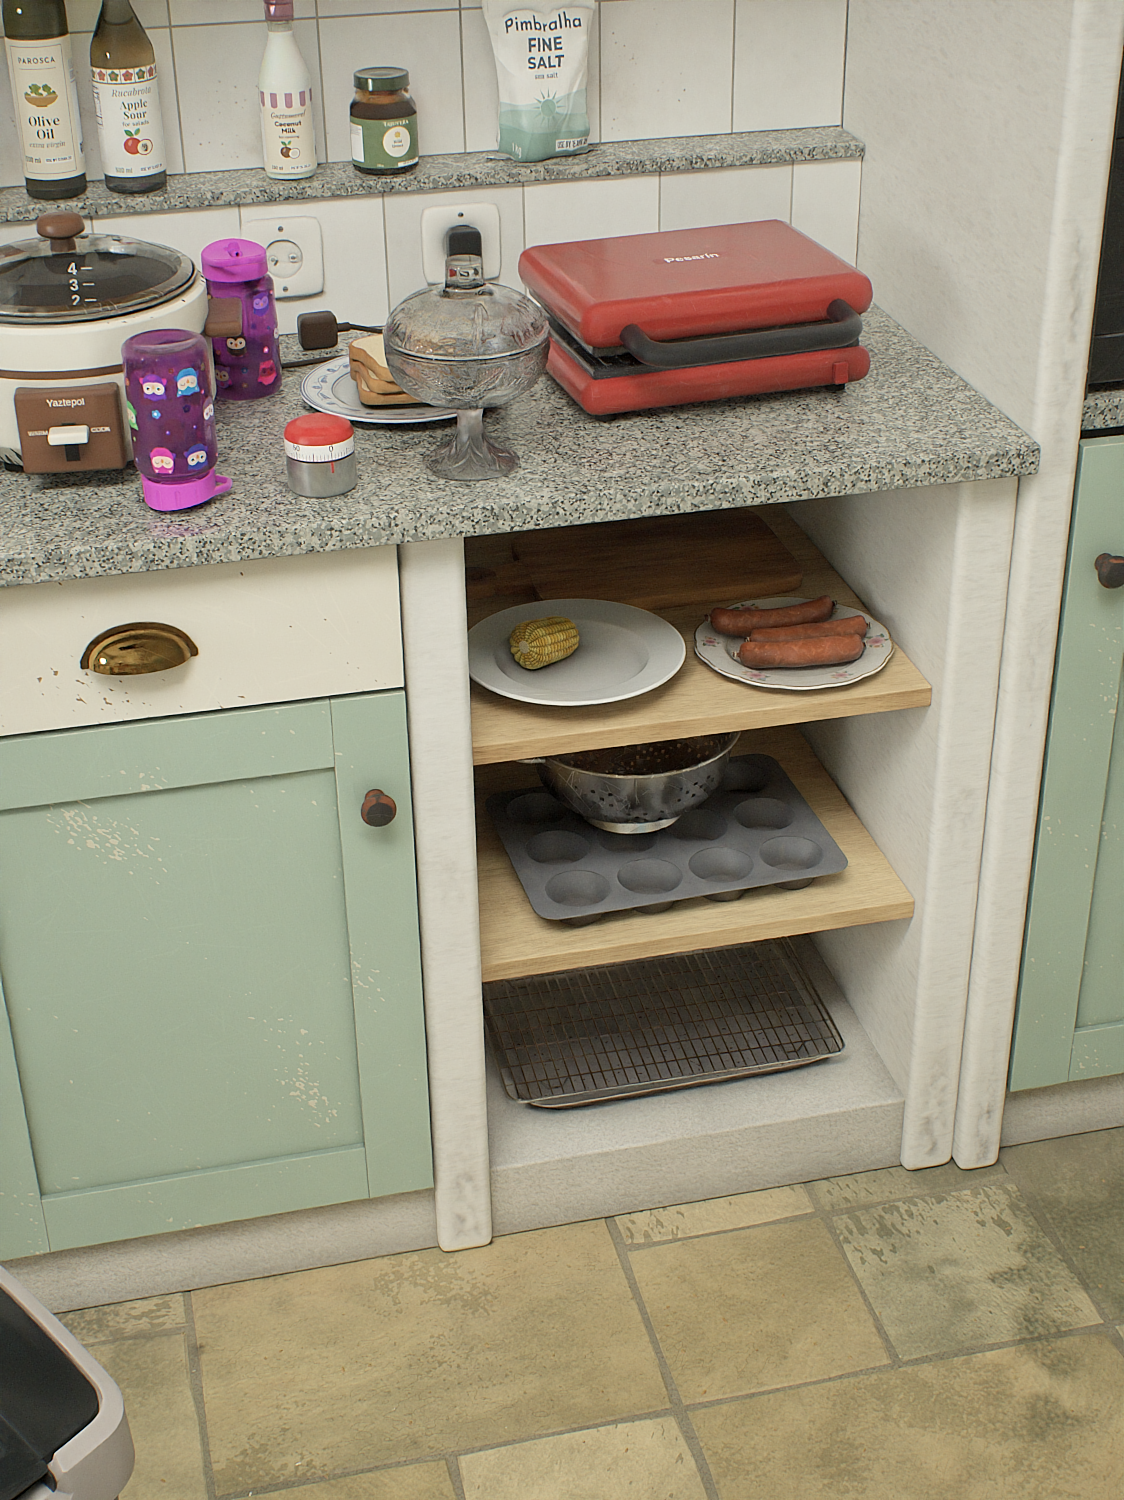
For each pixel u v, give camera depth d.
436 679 1.982
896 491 2.187
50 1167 2.149
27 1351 1.456
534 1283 2.296
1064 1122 2.478
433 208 2.232
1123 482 2.039
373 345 2.081
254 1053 2.140
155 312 1.873
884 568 2.250
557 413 2.058
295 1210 2.241
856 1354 2.200
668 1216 2.384
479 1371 2.187
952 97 2.073
